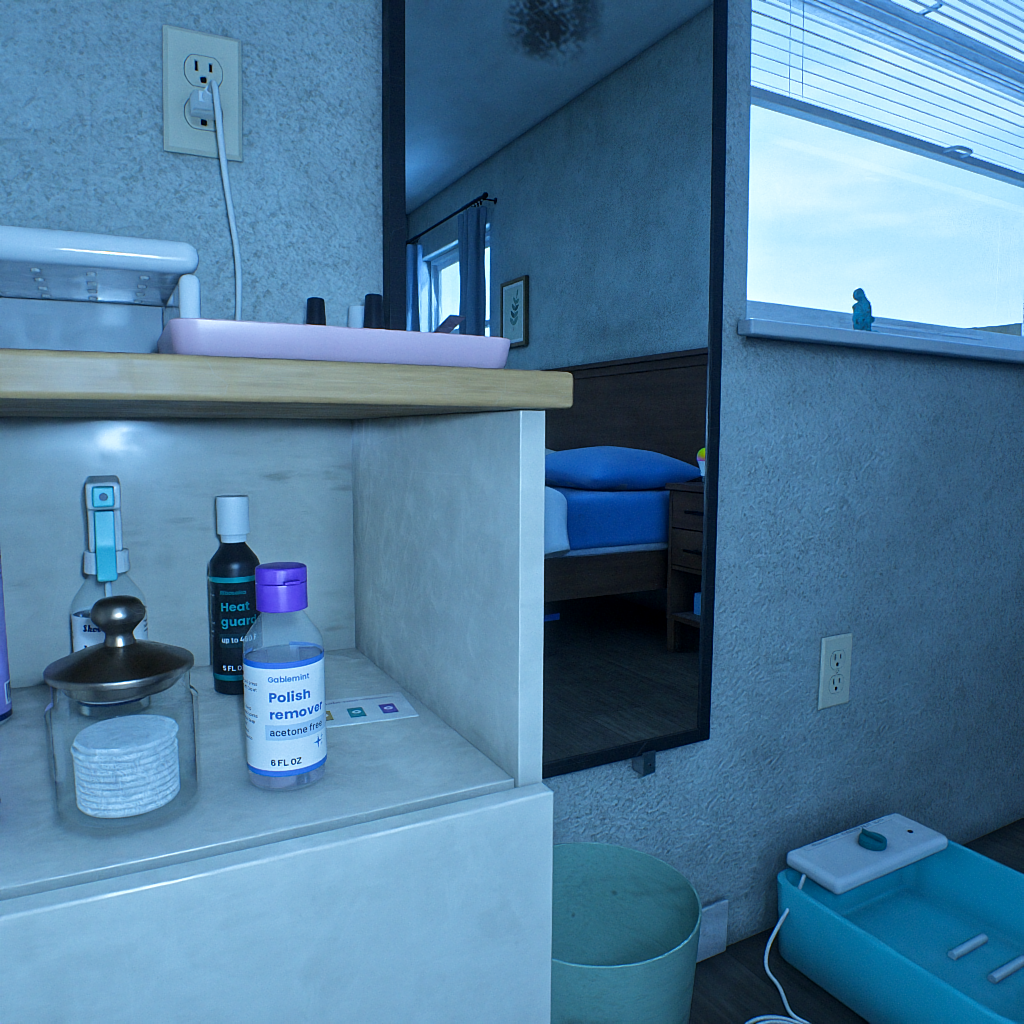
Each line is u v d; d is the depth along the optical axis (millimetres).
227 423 736
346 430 791
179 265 509
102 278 526
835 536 1172
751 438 1072
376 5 777
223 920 399
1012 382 1361
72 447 676
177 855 408
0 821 435
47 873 384
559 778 973
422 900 453
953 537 1317
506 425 492
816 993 1042
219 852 419
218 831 431
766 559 1107
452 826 458
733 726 1108
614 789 1016
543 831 489
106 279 530
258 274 749
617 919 930
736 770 1119
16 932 353
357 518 788
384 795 479
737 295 1037
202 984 396
